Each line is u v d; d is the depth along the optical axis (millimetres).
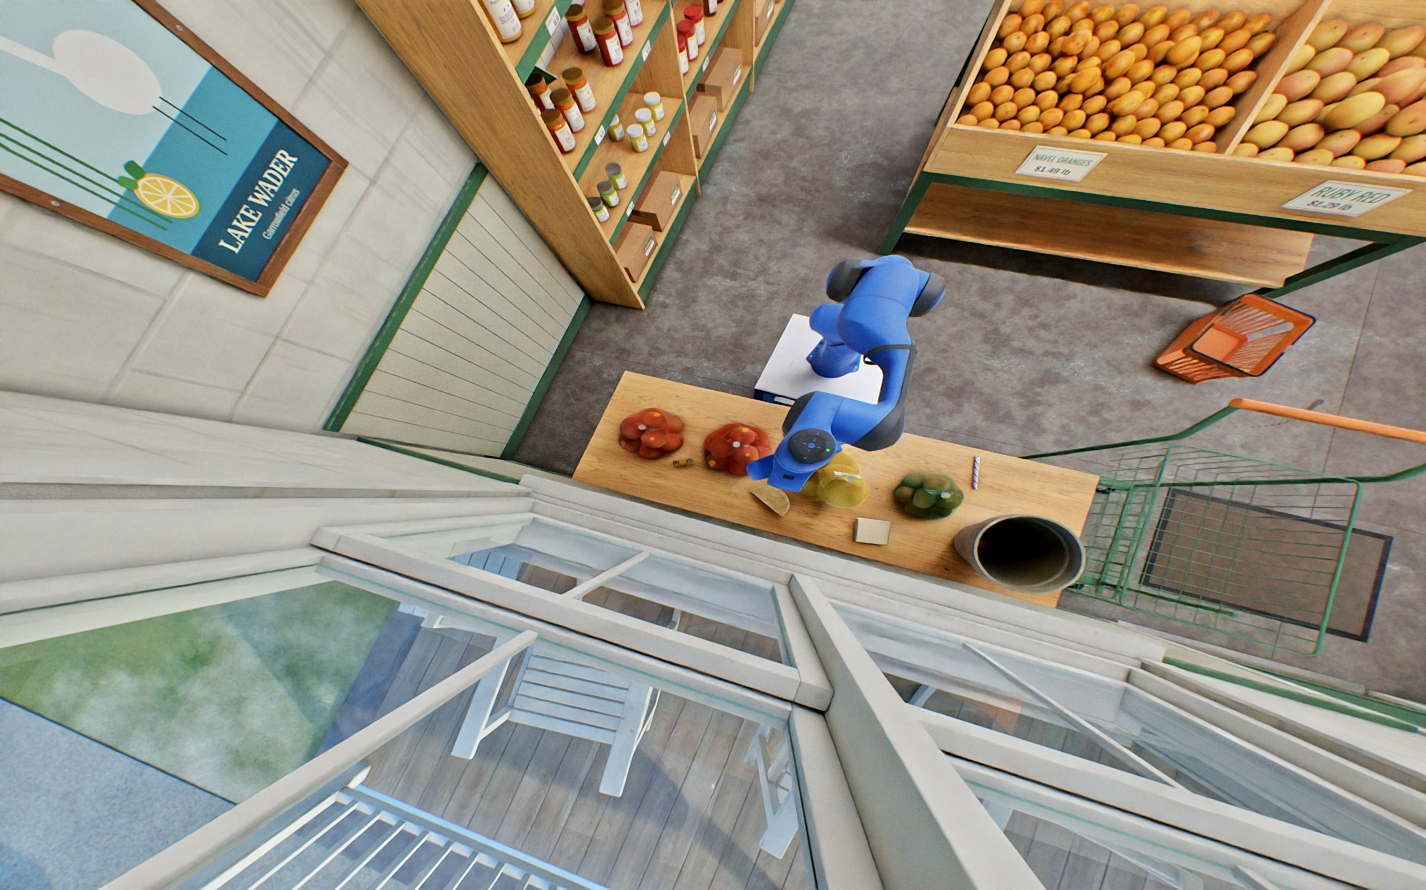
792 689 481
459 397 1722
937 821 249
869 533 1215
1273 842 411
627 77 1403
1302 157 1291
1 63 604
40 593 340
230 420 1039
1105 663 936
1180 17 1309
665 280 2321
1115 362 1988
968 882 211
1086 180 1485
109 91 693
